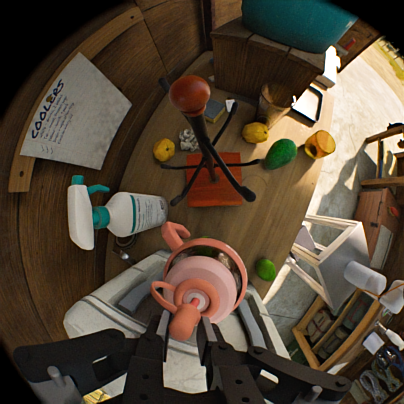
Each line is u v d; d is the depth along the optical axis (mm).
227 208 412
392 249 905
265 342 200
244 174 396
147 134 363
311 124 366
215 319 128
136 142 377
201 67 314
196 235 422
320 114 338
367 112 979
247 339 207
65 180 178
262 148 383
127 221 217
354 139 1084
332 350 863
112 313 125
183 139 353
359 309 832
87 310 104
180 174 391
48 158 98
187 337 69
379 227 828
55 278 192
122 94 178
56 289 193
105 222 170
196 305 108
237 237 426
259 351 58
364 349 658
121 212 202
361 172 1157
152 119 353
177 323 70
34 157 65
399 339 274
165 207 384
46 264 160
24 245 89
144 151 373
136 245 423
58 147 110
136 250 425
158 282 114
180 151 379
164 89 93
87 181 252
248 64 201
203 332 76
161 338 56
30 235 106
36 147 60
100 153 230
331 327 981
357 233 478
